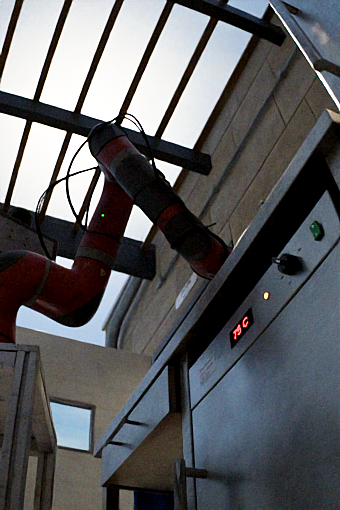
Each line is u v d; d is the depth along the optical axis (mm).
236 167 2855
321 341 669
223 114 3277
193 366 1054
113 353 3180
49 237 1539
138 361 3209
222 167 3063
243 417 806
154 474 1342
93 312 1353
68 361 3016
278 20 2764
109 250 1401
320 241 735
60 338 3106
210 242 1174
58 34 2730
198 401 985
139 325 3845
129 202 1474
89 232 1417
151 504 1528
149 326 3609
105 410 2882
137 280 3916
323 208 748
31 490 2387
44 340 3051
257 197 2507
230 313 1042
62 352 3043
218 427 876
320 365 655
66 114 3025
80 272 1353
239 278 972
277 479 664
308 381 670
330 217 724
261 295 864
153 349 3400
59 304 1293
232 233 2686
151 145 3130
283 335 765
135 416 1265
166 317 3324
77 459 2606
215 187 3015
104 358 3129
